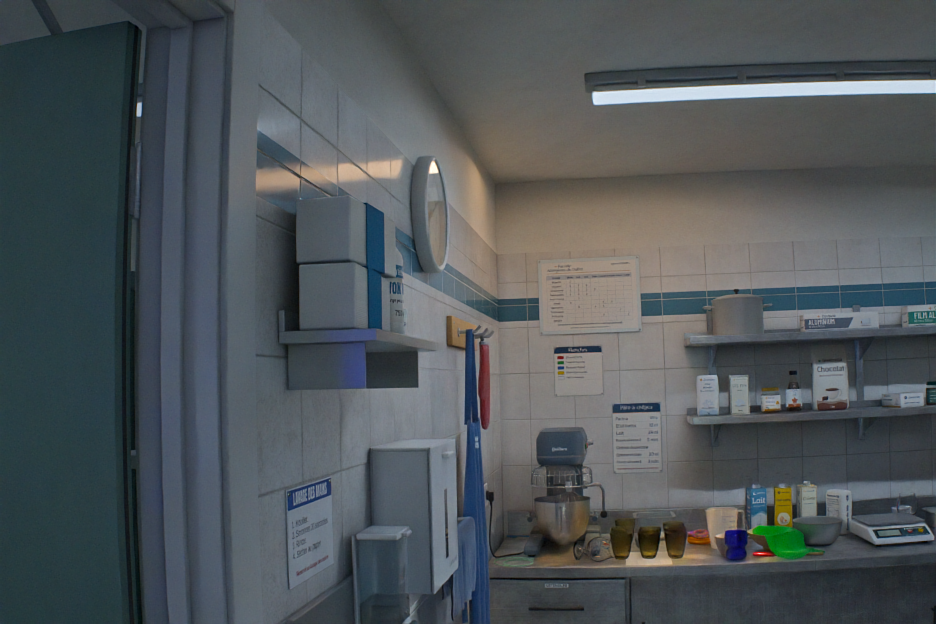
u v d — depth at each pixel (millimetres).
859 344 3517
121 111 1095
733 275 3671
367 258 1372
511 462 3774
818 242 3615
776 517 3382
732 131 3095
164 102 1137
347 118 1695
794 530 3069
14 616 1063
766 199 3671
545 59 2383
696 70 2434
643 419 3687
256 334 1222
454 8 2034
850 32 2145
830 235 3608
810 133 3106
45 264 1095
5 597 1067
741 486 3590
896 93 2620
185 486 1082
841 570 2848
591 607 2973
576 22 2128
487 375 2973
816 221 3624
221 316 1103
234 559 1080
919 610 2805
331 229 1311
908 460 3467
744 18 2085
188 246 1111
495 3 2010
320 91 1534
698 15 2075
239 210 1150
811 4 1984
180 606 1060
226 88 1130
